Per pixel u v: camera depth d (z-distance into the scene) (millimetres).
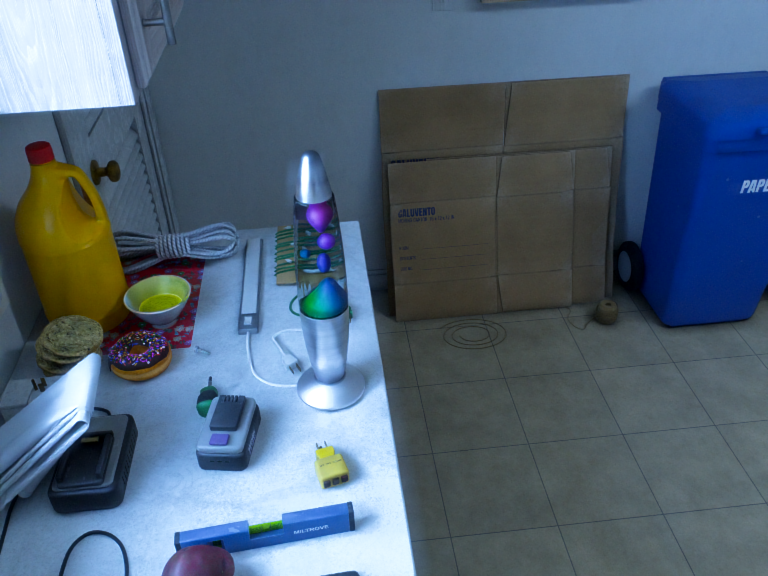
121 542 956
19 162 1356
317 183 953
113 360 1193
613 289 2933
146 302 1339
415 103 2525
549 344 2664
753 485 2122
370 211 2772
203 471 1056
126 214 2083
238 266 1495
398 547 944
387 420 1129
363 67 2448
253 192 2673
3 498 990
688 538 1983
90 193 1219
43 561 941
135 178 2250
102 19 901
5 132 1306
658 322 2752
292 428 1120
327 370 1129
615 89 2575
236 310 1372
